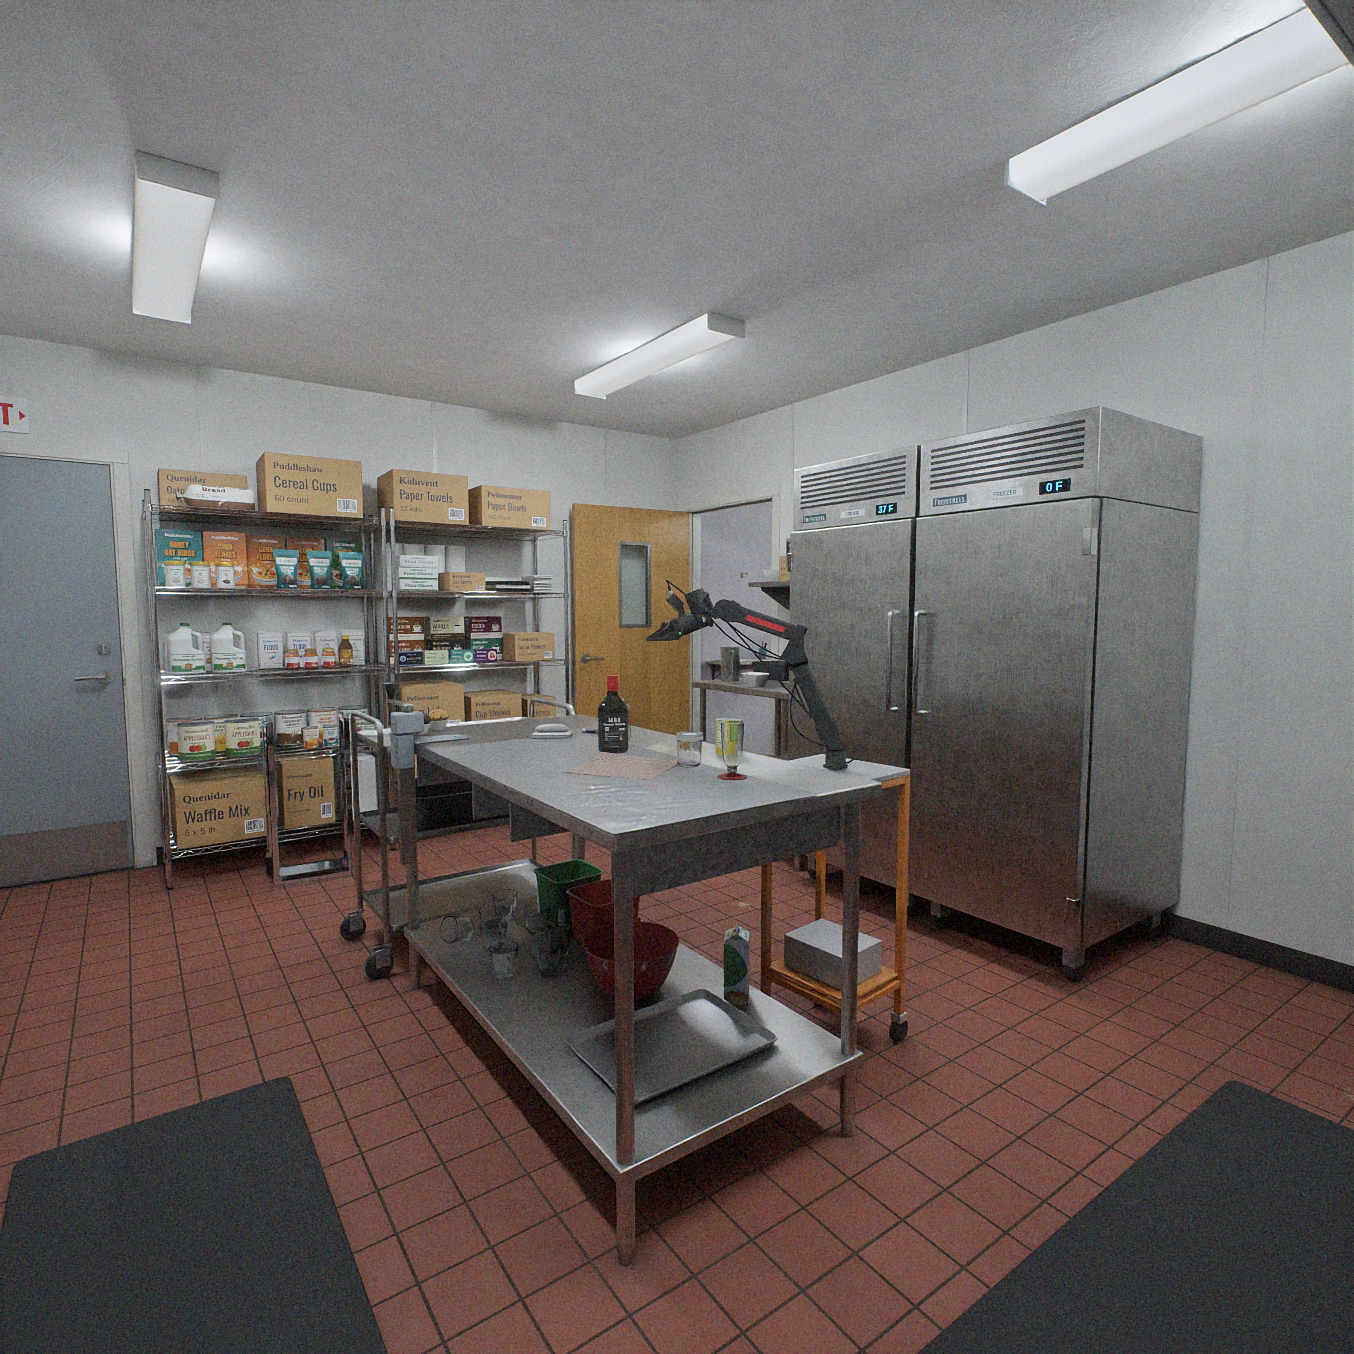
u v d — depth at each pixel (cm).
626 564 560.3
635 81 186.3
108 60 179.1
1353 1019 252.4
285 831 440.3
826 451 457.2
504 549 505.6
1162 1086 217.0
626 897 151.0
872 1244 163.0
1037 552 267.6
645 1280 154.3
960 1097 212.2
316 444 436.6
